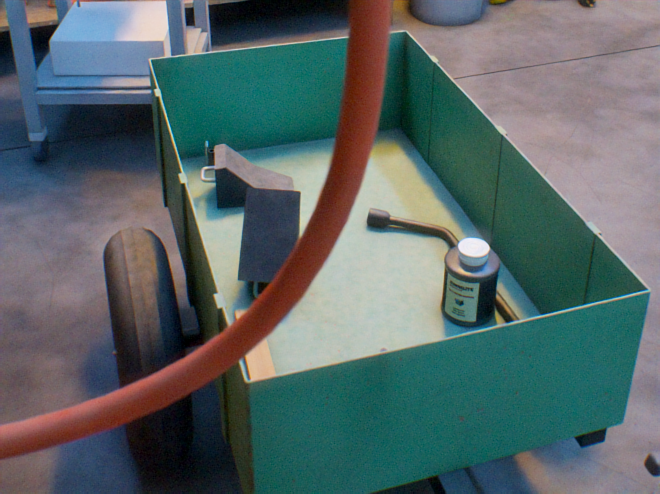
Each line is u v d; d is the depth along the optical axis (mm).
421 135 1938
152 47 2353
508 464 1569
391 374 1095
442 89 1799
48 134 2537
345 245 1656
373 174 1877
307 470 1116
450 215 1752
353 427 1111
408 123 2006
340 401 1086
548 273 1460
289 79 1913
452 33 3154
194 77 1840
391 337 1440
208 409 1674
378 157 1939
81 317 1886
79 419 410
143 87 2341
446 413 1157
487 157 1634
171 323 1385
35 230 2147
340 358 1394
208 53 1829
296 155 1936
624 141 2530
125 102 2340
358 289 1545
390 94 2011
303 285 388
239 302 1504
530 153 2473
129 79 2367
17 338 1827
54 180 2335
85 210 2222
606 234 2156
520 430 1220
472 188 1713
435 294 1538
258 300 399
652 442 1610
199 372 406
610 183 2346
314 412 1079
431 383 1125
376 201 1788
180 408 1373
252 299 1512
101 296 1946
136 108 2673
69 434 410
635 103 2723
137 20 2454
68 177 2348
